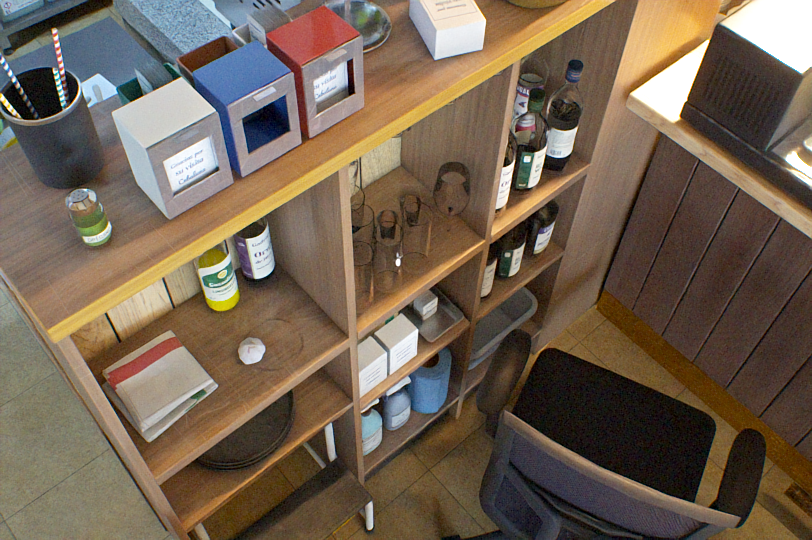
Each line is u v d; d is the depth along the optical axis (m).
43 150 1.087
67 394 2.533
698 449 2.005
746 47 1.515
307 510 2.096
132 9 2.190
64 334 1.048
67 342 1.071
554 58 1.840
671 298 2.421
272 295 1.692
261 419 1.786
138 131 1.032
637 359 2.672
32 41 3.468
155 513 2.188
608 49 1.699
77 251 1.095
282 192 1.174
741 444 1.831
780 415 2.325
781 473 2.461
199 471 1.761
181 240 1.111
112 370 1.535
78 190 1.045
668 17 1.715
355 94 1.229
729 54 1.551
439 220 1.821
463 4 1.330
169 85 1.082
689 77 1.823
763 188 1.642
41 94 1.133
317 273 1.581
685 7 1.742
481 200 1.718
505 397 1.886
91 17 3.571
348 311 1.565
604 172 2.040
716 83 1.609
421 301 2.024
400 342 1.895
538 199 1.866
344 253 1.416
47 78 1.117
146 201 1.148
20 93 1.094
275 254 1.727
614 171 2.085
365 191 1.863
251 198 1.157
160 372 1.556
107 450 2.433
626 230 2.414
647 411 2.076
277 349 1.619
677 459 1.993
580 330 2.729
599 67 1.747
